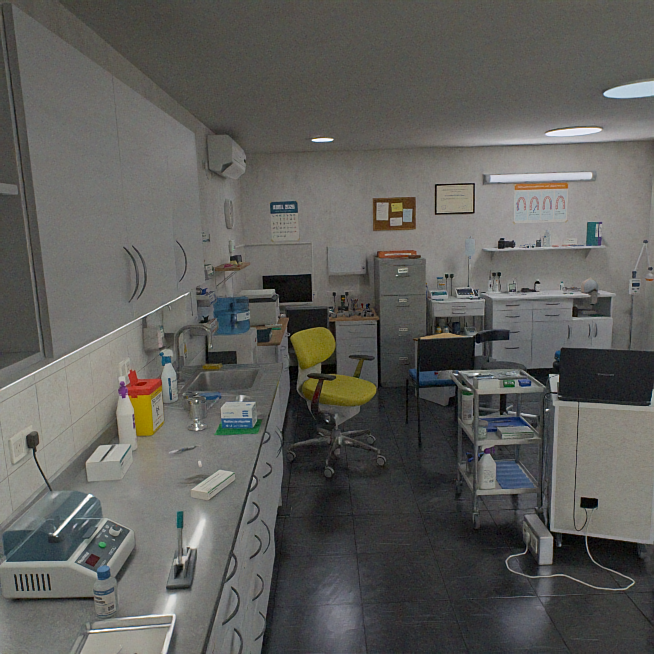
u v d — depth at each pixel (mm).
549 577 2753
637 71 3169
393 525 3270
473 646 2325
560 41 2580
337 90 3391
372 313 5854
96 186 1380
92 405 2103
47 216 1128
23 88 1053
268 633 2436
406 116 4304
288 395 5545
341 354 5900
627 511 2849
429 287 6478
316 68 2898
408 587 2712
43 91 1130
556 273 6475
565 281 6492
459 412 3502
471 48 2643
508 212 6346
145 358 2738
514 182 6261
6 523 1489
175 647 1112
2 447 1515
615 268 6476
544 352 6144
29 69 1077
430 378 4498
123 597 1269
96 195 1378
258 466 2308
